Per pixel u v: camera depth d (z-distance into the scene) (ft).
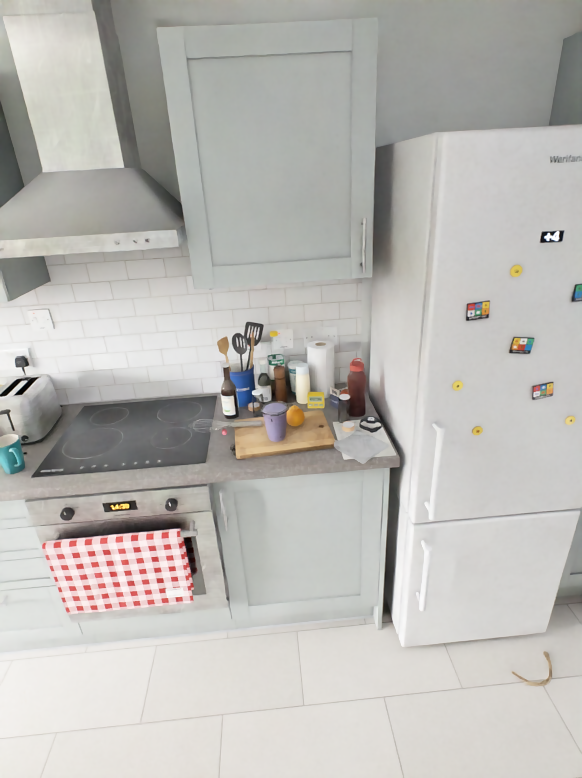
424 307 4.100
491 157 3.408
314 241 4.745
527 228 3.655
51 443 5.510
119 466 4.945
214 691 5.612
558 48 5.080
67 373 6.290
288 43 3.979
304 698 5.480
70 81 4.250
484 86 5.188
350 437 5.243
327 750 4.973
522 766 4.747
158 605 5.241
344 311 6.193
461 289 3.835
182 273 5.818
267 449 5.024
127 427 5.732
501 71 5.136
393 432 5.407
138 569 4.975
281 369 5.886
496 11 4.893
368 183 4.517
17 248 4.101
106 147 4.502
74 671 5.940
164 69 3.995
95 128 4.426
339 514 5.331
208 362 6.371
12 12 4.018
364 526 5.405
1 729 5.345
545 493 4.886
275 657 5.967
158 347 6.223
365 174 4.479
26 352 6.087
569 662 5.702
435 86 5.153
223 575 5.674
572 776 4.647
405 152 4.203
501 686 5.484
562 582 6.090
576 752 4.834
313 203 4.584
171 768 4.898
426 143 3.680
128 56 4.831
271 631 6.311
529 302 3.930
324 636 6.200
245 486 5.027
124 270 5.750
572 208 3.613
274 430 5.067
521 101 5.280
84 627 5.802
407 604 5.497
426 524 4.985
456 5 4.845
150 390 6.491
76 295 5.841
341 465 4.837
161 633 6.264
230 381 5.648
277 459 4.939
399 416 5.095
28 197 4.355
